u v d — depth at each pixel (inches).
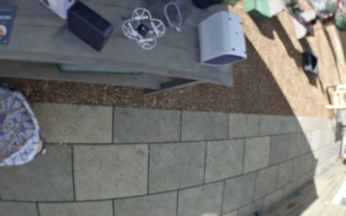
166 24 23.64
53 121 45.56
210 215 71.07
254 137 84.78
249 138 82.75
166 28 23.62
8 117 32.05
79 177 48.31
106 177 52.12
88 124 50.35
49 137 44.91
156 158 60.11
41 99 44.36
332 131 164.04
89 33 15.92
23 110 33.97
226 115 75.52
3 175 37.49
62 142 46.62
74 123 48.45
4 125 31.51
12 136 30.84
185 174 65.31
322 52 153.79
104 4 19.72
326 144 150.60
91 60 19.10
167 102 62.72
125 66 20.95
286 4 82.85
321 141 140.40
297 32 115.44
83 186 48.67
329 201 84.65
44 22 16.45
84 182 48.90
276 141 95.20
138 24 21.65
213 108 72.45
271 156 92.66
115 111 54.24
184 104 66.04
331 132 161.40
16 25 14.90
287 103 102.83
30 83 42.69
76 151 48.37
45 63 34.46
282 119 98.85
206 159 70.02
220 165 73.55
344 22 88.94
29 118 34.91
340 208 73.51
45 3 14.93
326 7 85.71
